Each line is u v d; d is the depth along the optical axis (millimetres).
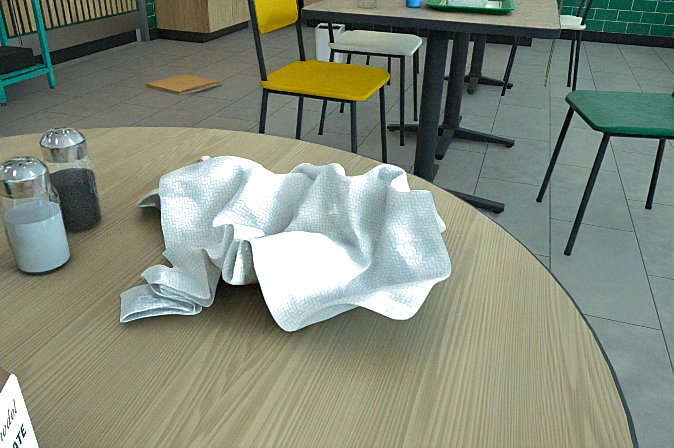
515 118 3266
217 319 403
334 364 366
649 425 1292
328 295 405
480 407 337
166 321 399
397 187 427
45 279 440
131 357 366
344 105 3401
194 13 4783
